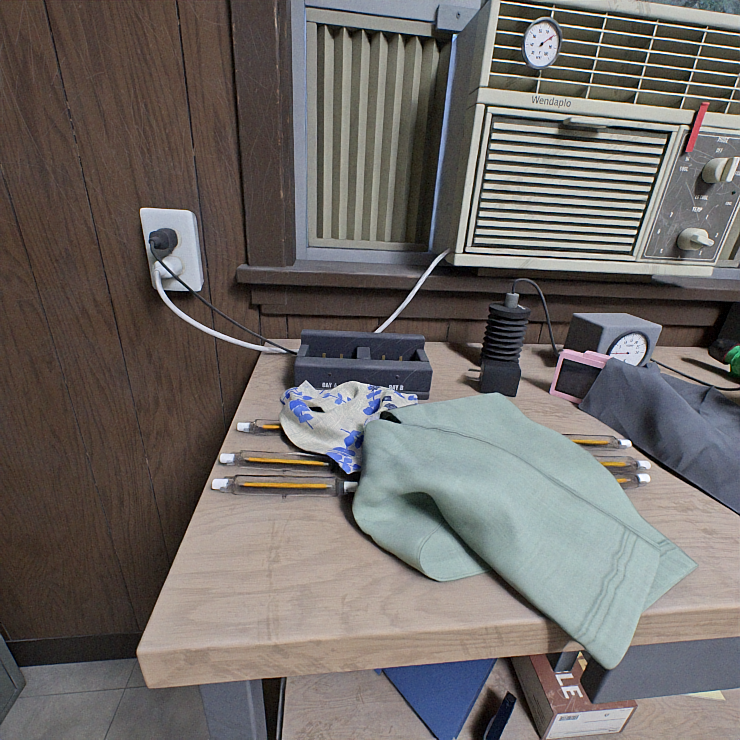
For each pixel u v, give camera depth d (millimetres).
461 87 559
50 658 926
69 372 646
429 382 472
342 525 291
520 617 234
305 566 257
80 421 685
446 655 237
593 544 252
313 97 597
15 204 539
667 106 537
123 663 949
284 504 307
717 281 754
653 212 575
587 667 305
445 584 251
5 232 552
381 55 590
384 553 270
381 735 689
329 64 592
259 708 322
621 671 284
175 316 627
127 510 776
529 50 471
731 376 622
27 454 700
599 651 216
